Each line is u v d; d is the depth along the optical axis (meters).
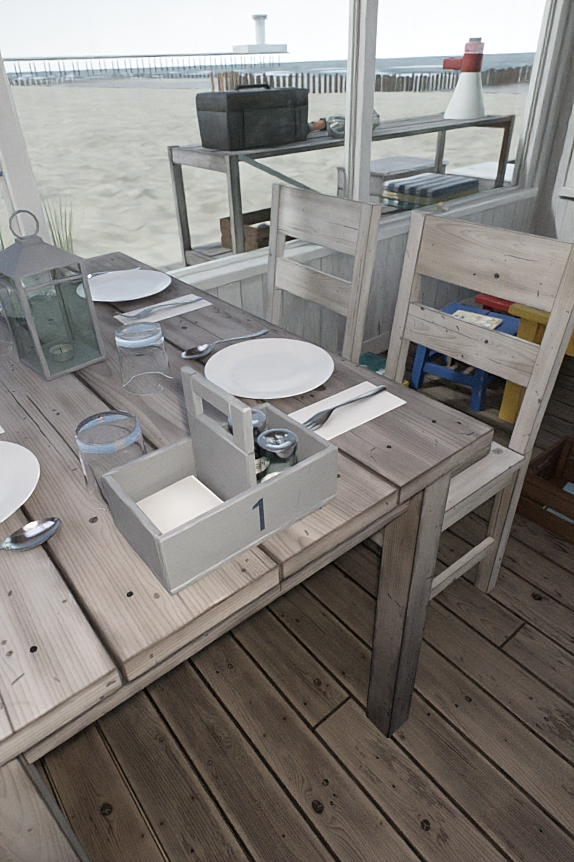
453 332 1.253
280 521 0.587
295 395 0.840
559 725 1.162
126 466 0.580
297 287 1.634
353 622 1.389
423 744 1.138
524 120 2.756
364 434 0.746
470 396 2.290
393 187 2.858
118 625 0.504
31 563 0.572
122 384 0.888
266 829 1.022
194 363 0.943
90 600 0.528
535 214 3.019
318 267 2.173
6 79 1.336
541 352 1.100
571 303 1.030
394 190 2.861
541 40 2.567
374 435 0.744
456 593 1.454
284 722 1.185
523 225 2.990
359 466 0.689
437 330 1.287
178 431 0.769
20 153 1.389
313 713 1.199
